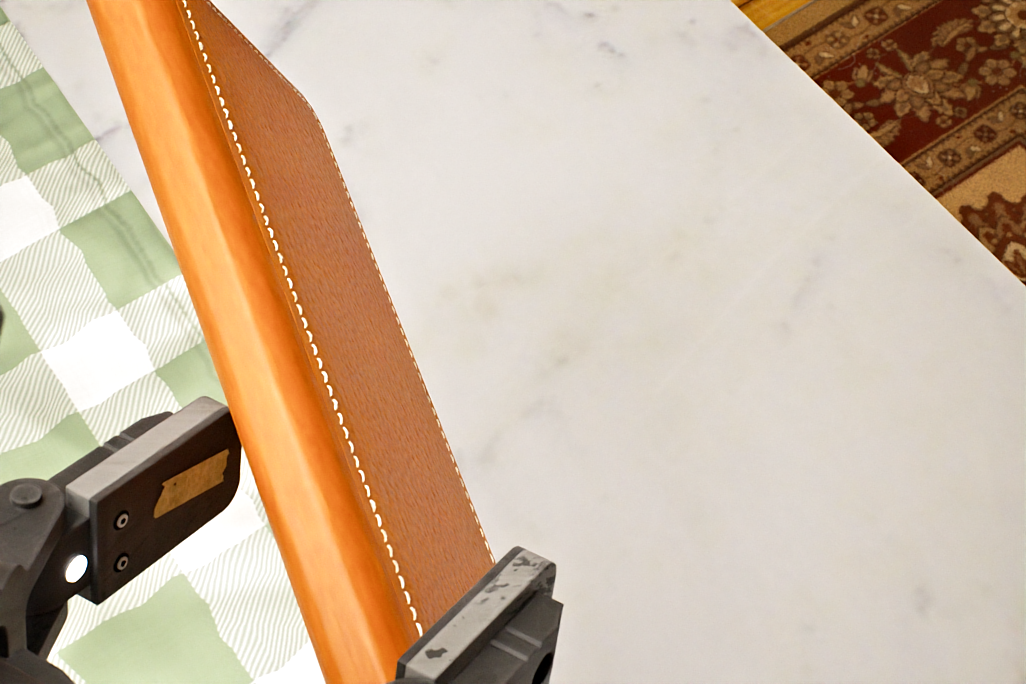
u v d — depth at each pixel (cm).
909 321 48.3
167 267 50.5
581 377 47.9
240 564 45.5
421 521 31.8
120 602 45.1
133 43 31.7
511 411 47.5
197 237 30.3
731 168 51.4
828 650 43.5
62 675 24.7
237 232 30.3
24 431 47.9
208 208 30.4
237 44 35.6
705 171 51.4
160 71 31.4
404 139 52.6
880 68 156.6
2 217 51.8
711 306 48.9
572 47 54.1
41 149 53.1
